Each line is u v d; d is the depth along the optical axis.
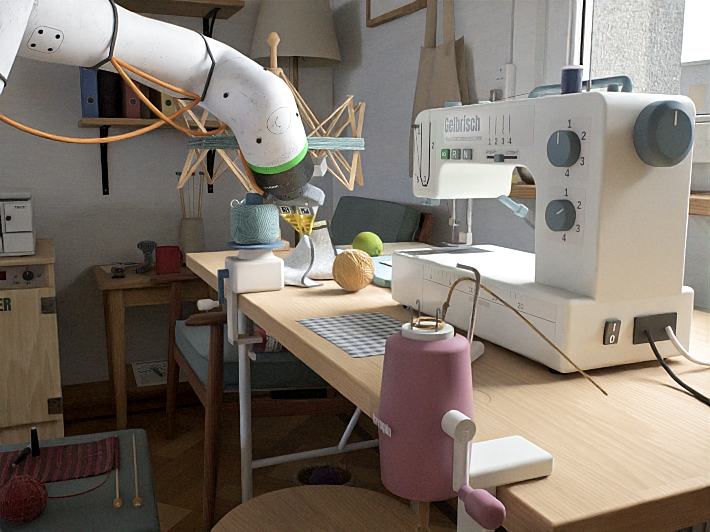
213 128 2.630
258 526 0.972
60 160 2.561
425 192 1.027
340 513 1.009
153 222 2.724
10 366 2.062
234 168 1.466
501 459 0.497
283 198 1.173
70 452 1.447
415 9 2.224
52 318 2.090
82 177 2.599
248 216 1.139
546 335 0.735
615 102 0.695
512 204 1.050
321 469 1.798
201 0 2.421
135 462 1.393
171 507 1.941
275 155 1.070
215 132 1.061
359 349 0.829
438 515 1.905
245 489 1.608
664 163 0.697
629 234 0.724
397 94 2.406
